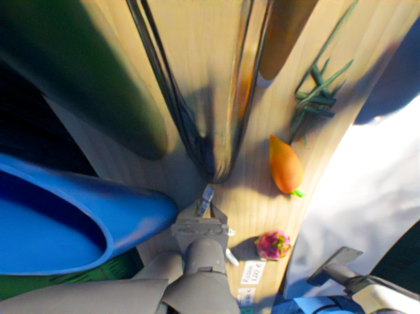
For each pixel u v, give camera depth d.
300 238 0.345
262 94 0.174
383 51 0.182
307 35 0.166
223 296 0.084
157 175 0.198
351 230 0.350
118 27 0.152
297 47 0.167
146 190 0.159
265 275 0.345
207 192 0.154
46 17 0.082
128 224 0.102
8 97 0.479
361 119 0.239
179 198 0.217
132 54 0.156
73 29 0.089
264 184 0.223
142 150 0.158
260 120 0.183
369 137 0.253
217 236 0.139
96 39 0.098
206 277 0.092
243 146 0.193
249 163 0.204
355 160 0.266
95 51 0.097
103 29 0.105
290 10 0.119
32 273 0.097
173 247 0.265
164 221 0.168
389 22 0.175
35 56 0.086
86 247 0.125
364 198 0.308
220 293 0.084
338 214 0.321
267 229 0.270
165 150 0.181
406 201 0.324
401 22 0.177
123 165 0.190
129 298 0.063
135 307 0.060
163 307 0.071
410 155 0.279
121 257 0.451
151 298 0.065
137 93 0.125
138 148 0.153
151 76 0.161
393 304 0.227
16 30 0.080
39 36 0.083
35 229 0.114
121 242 0.099
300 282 0.442
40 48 0.084
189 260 0.113
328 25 0.167
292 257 0.380
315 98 0.173
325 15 0.164
